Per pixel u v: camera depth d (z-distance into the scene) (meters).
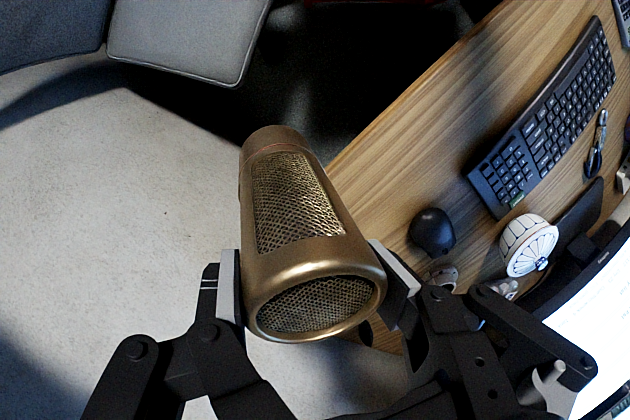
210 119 0.863
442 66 0.232
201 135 0.754
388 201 0.330
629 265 0.196
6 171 0.191
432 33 0.784
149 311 0.314
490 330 0.563
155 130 0.596
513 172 0.281
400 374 0.626
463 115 0.262
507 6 0.179
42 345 0.138
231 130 0.913
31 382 0.089
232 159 0.800
